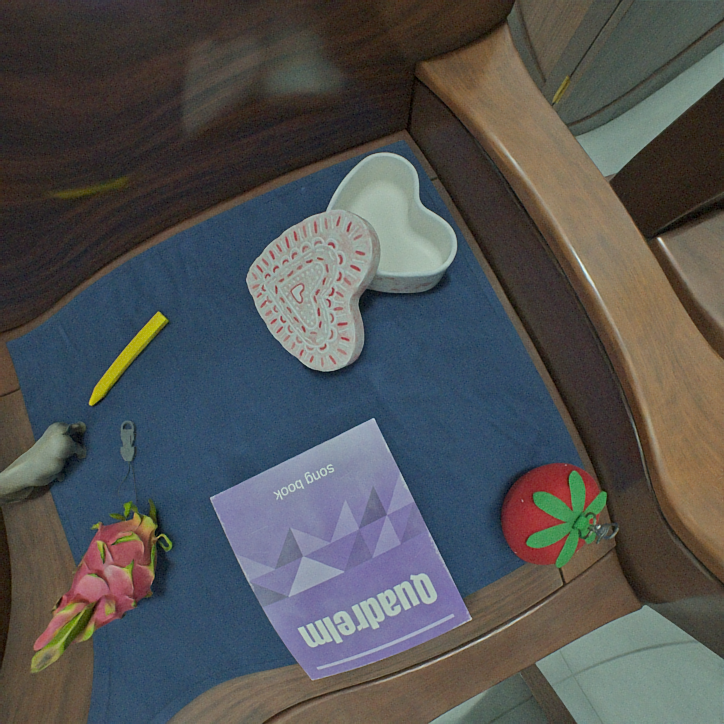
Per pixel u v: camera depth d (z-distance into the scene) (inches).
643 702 26.96
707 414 10.28
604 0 25.96
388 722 13.07
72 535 14.11
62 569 13.95
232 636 13.63
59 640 9.84
